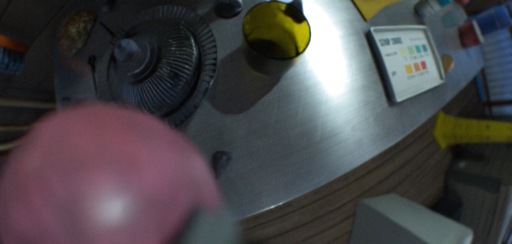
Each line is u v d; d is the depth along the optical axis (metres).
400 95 0.249
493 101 0.875
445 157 1.149
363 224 1.026
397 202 0.933
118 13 0.252
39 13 0.184
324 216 1.171
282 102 0.255
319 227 1.174
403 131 0.255
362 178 1.161
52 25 0.251
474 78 1.106
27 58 0.256
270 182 0.259
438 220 0.554
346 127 0.256
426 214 0.665
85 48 0.254
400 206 0.866
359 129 0.255
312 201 1.168
